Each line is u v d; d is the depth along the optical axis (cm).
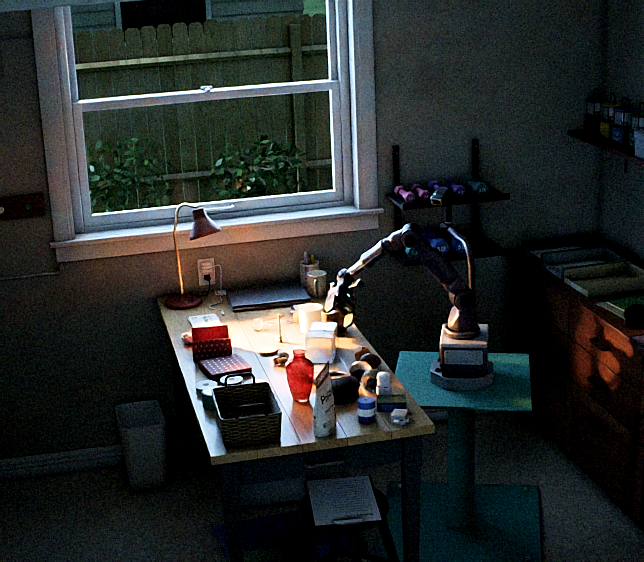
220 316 449.5
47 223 456.6
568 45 483.4
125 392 485.4
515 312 505.8
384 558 378.4
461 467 419.8
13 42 432.8
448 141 484.2
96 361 478.4
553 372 472.3
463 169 489.5
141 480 468.3
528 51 480.2
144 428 460.2
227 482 341.7
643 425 396.8
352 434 344.3
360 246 489.5
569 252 481.4
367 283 495.3
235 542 349.2
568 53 484.5
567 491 451.9
